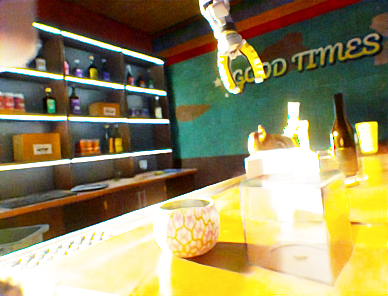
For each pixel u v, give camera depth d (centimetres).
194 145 326.3
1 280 10.8
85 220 220.5
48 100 214.3
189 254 27.8
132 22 321.0
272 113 269.7
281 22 262.2
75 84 250.4
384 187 52.6
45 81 231.6
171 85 344.8
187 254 27.8
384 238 28.4
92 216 214.7
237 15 289.0
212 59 308.5
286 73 260.6
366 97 223.4
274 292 20.4
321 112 243.6
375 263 23.3
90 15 284.9
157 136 340.2
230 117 297.0
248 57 51.3
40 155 204.1
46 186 229.4
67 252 38.9
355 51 227.0
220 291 21.3
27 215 215.5
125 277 25.3
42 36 231.7
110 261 29.4
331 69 238.0
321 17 241.5
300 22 252.0
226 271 24.5
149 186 248.0
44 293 11.8
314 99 246.7
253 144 62.1
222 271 24.6
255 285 21.7
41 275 13.6
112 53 286.6
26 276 13.7
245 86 285.8
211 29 308.2
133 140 314.4
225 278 23.3
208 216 28.5
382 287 19.7
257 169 38.7
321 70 242.7
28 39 10.4
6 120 205.0
